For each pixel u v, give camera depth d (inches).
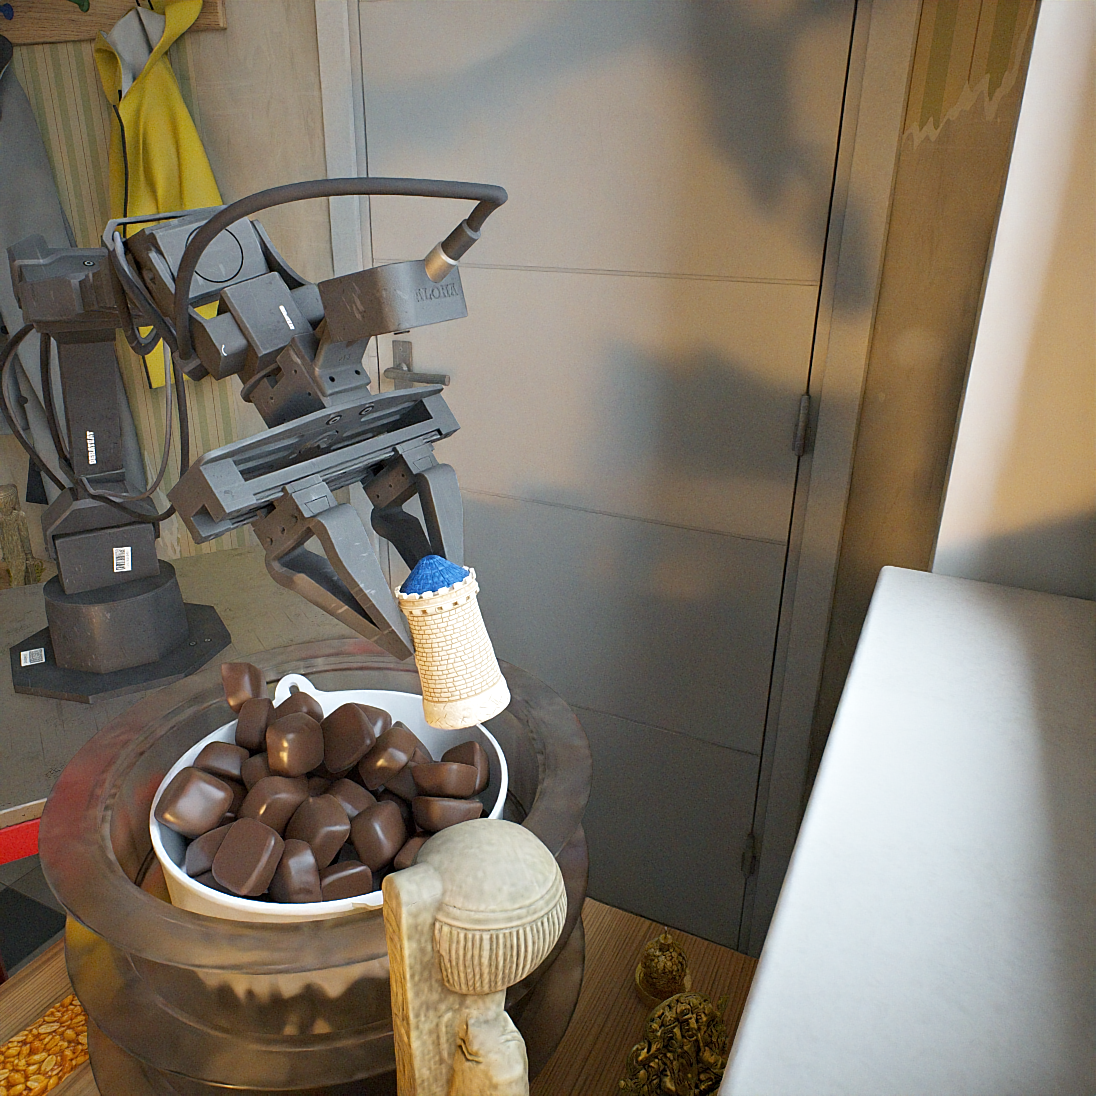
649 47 47.42
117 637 33.64
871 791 12.97
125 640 33.84
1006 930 10.51
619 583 59.18
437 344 59.30
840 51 43.64
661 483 55.46
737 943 64.95
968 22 41.01
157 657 34.73
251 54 58.24
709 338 51.14
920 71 42.45
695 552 55.99
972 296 44.59
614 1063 20.88
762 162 46.84
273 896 16.39
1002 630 18.05
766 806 59.86
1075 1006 9.52
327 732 18.94
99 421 30.62
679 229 49.86
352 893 17.05
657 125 48.55
